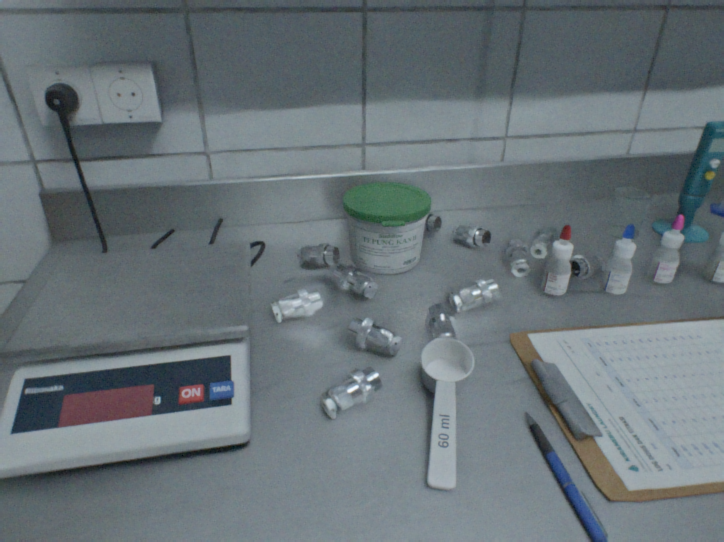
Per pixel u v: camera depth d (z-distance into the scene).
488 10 0.771
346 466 0.438
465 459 0.445
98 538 0.381
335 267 0.732
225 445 0.439
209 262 0.590
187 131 0.775
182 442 0.428
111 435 0.426
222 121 0.778
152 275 0.564
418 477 0.429
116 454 0.420
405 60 0.785
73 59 0.699
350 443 0.459
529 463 0.441
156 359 0.476
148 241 0.798
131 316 0.497
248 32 0.724
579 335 0.591
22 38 0.676
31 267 0.835
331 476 0.429
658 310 0.643
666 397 0.506
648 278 0.711
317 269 0.726
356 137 0.830
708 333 0.596
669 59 0.867
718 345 0.577
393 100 0.812
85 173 0.777
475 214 0.895
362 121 0.819
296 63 0.757
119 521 0.393
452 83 0.816
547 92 0.855
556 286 0.658
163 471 0.432
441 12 0.760
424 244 0.795
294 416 0.486
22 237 0.808
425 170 0.860
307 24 0.733
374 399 0.506
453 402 0.468
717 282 0.702
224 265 0.585
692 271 0.728
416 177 0.863
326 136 0.820
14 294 0.853
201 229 0.836
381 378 0.533
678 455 0.445
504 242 0.803
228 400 0.454
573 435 0.465
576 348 0.571
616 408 0.492
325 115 0.803
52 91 0.651
